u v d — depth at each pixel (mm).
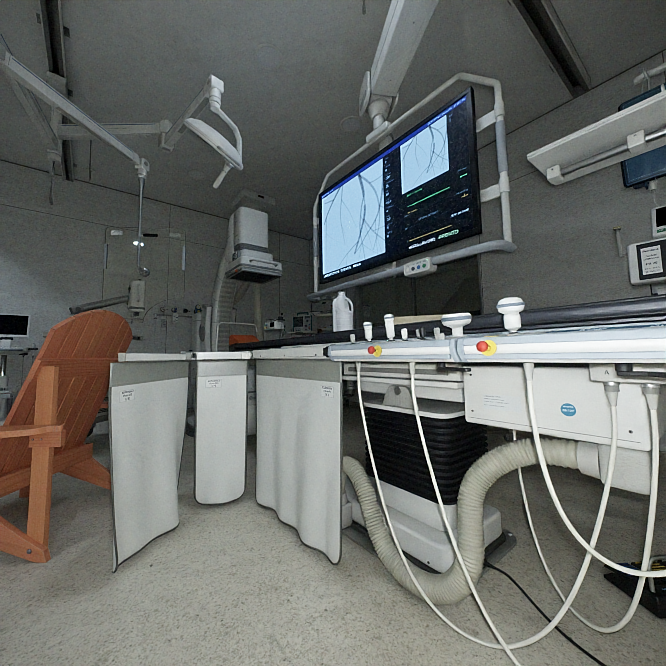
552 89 2648
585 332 492
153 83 2537
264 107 2797
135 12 2015
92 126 2018
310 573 1103
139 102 2723
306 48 2266
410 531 1154
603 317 677
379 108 2098
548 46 2180
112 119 2912
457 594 881
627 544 1244
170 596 1006
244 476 1667
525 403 881
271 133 3124
